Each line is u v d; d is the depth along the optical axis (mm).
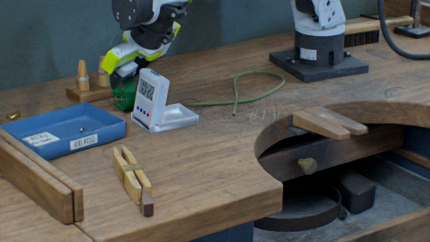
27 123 1742
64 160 1655
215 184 1578
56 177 1482
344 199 2028
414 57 2116
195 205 1513
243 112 1851
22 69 1957
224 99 1910
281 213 2011
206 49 2178
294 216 2000
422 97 1926
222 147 1707
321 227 1959
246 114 1842
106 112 1769
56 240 1413
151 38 1750
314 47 2021
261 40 2237
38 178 1489
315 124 1808
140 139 1735
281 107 1875
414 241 1883
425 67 2082
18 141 1594
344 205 2031
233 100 1905
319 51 2022
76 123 1787
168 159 1661
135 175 1554
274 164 1880
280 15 2273
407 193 2070
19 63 1950
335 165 1970
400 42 2231
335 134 1770
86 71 1889
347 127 1797
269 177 1602
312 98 1918
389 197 2078
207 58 2124
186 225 1494
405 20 2242
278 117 1832
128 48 1750
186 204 1515
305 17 2064
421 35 2254
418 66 2087
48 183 1465
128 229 1443
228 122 1807
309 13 2011
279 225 1935
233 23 2207
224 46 2197
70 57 2008
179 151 1691
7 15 1908
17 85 1961
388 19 2236
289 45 2207
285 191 2097
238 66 2080
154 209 1500
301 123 1839
